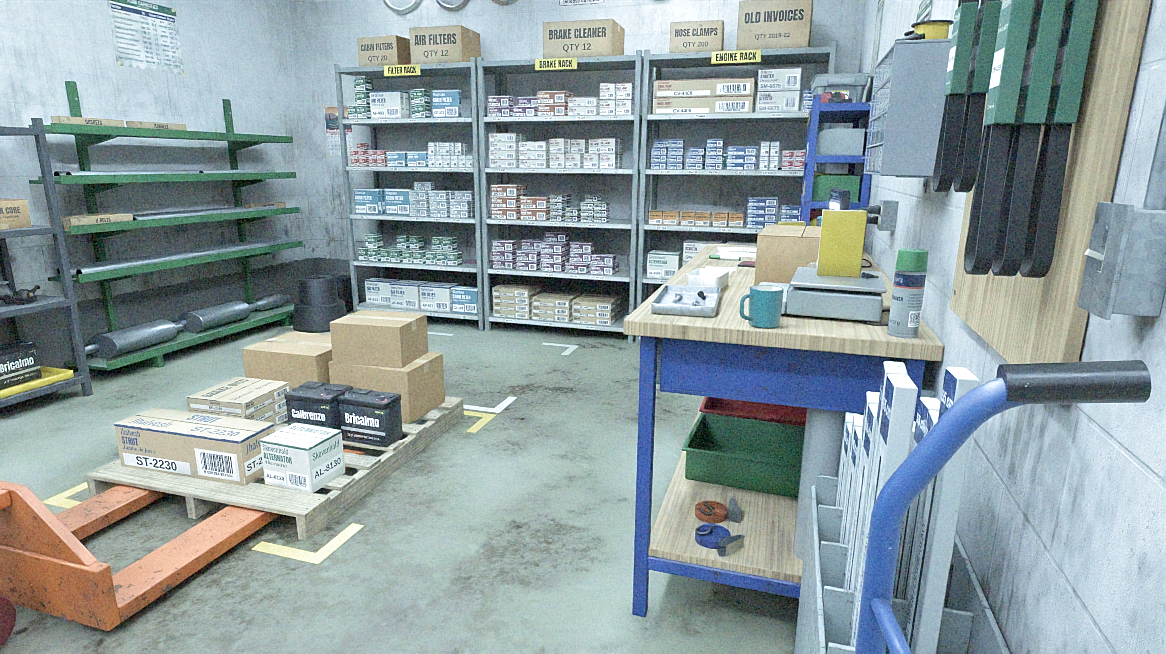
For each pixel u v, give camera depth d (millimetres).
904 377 931
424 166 5048
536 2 4917
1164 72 680
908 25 2405
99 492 2570
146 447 2552
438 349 4663
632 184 4562
